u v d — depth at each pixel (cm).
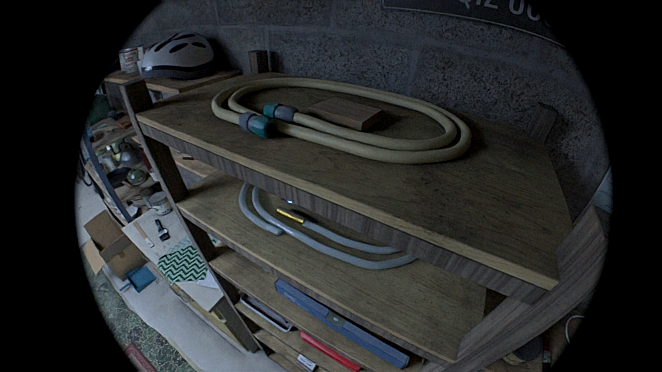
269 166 28.3
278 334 86.4
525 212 24.2
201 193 59.7
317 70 63.4
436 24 44.2
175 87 61.1
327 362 79.9
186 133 34.2
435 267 46.4
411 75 52.5
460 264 22.0
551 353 52.8
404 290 42.2
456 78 48.5
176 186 54.9
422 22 45.2
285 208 54.4
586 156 42.4
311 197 27.5
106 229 189.0
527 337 22.5
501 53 41.4
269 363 146.9
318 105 39.8
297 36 60.2
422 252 23.6
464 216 23.2
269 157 29.8
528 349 48.6
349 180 26.9
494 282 21.1
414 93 54.8
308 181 26.3
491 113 48.7
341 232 52.2
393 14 46.8
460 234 21.3
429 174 28.8
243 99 46.9
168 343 147.1
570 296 17.2
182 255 116.5
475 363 30.2
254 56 62.0
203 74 69.1
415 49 48.9
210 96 48.3
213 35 73.0
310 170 28.0
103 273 179.6
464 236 21.1
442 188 26.7
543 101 42.1
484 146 36.2
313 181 26.4
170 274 107.3
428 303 40.4
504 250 20.0
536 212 24.3
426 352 35.6
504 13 36.8
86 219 226.5
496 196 26.1
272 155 30.2
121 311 157.4
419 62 50.1
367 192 25.4
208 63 70.2
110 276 179.7
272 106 36.6
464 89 48.9
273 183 29.7
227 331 127.0
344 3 49.9
